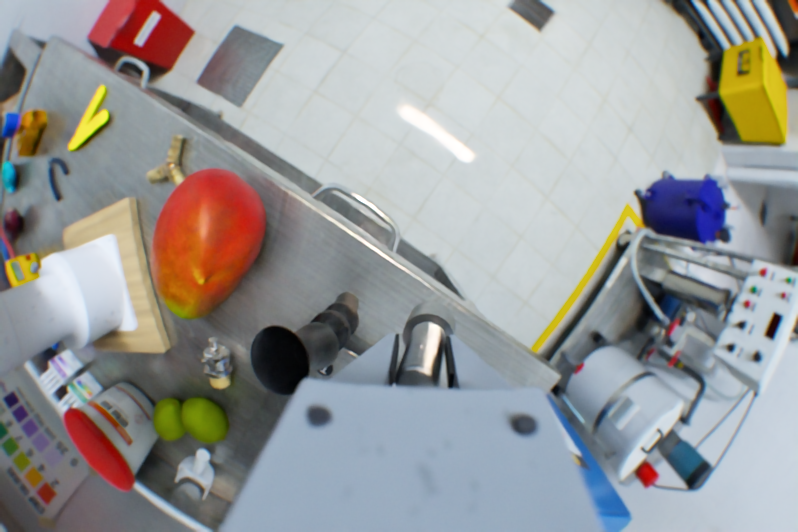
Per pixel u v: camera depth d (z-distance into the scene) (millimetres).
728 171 1011
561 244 1161
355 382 104
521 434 55
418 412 65
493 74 992
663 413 599
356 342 314
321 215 282
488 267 1182
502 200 1117
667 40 862
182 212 179
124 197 269
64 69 201
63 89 213
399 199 1115
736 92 601
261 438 320
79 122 235
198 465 322
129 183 265
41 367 271
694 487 403
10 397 169
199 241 183
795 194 1008
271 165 863
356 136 1055
